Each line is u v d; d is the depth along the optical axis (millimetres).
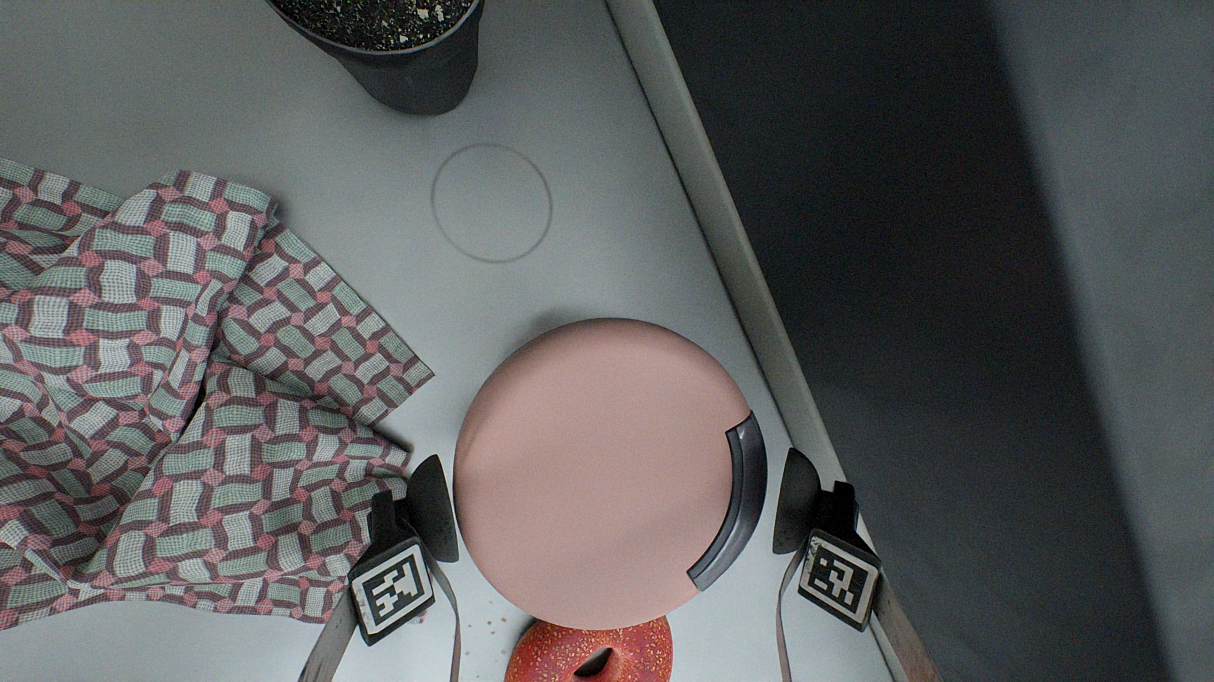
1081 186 94
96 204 177
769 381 255
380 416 209
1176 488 110
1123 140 96
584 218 223
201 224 170
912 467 175
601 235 226
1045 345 108
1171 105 98
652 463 155
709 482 161
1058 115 91
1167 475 109
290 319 196
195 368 172
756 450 165
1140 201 98
